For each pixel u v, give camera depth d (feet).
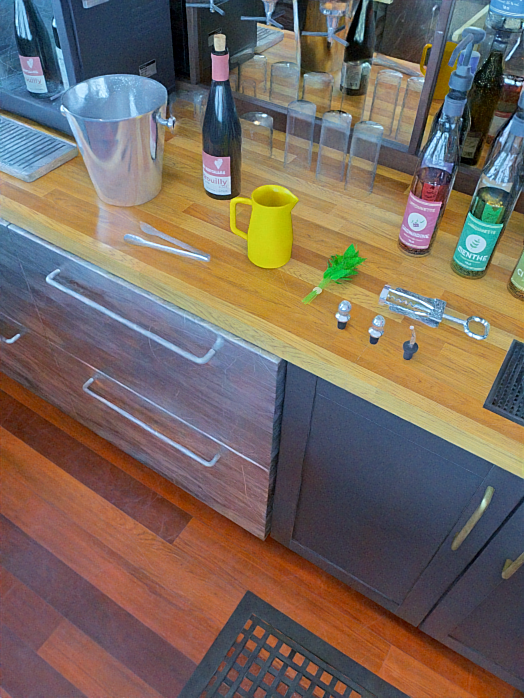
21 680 4.427
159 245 3.455
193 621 4.785
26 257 3.983
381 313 3.177
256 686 4.431
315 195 3.964
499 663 4.098
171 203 3.847
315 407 3.329
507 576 3.058
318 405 3.300
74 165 4.151
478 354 2.987
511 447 2.599
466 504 3.107
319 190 4.009
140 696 4.386
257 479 4.155
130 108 3.809
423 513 3.400
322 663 4.560
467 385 2.842
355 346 3.001
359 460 3.424
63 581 4.974
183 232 3.630
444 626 4.164
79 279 3.747
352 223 3.750
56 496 5.527
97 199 3.858
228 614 4.832
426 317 3.106
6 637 4.640
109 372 4.429
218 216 3.759
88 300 3.624
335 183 4.078
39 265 3.947
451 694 4.451
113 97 3.751
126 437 5.135
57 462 5.783
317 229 3.693
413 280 3.377
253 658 4.570
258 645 4.643
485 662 4.170
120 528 5.328
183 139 4.453
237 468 4.227
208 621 4.788
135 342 3.865
